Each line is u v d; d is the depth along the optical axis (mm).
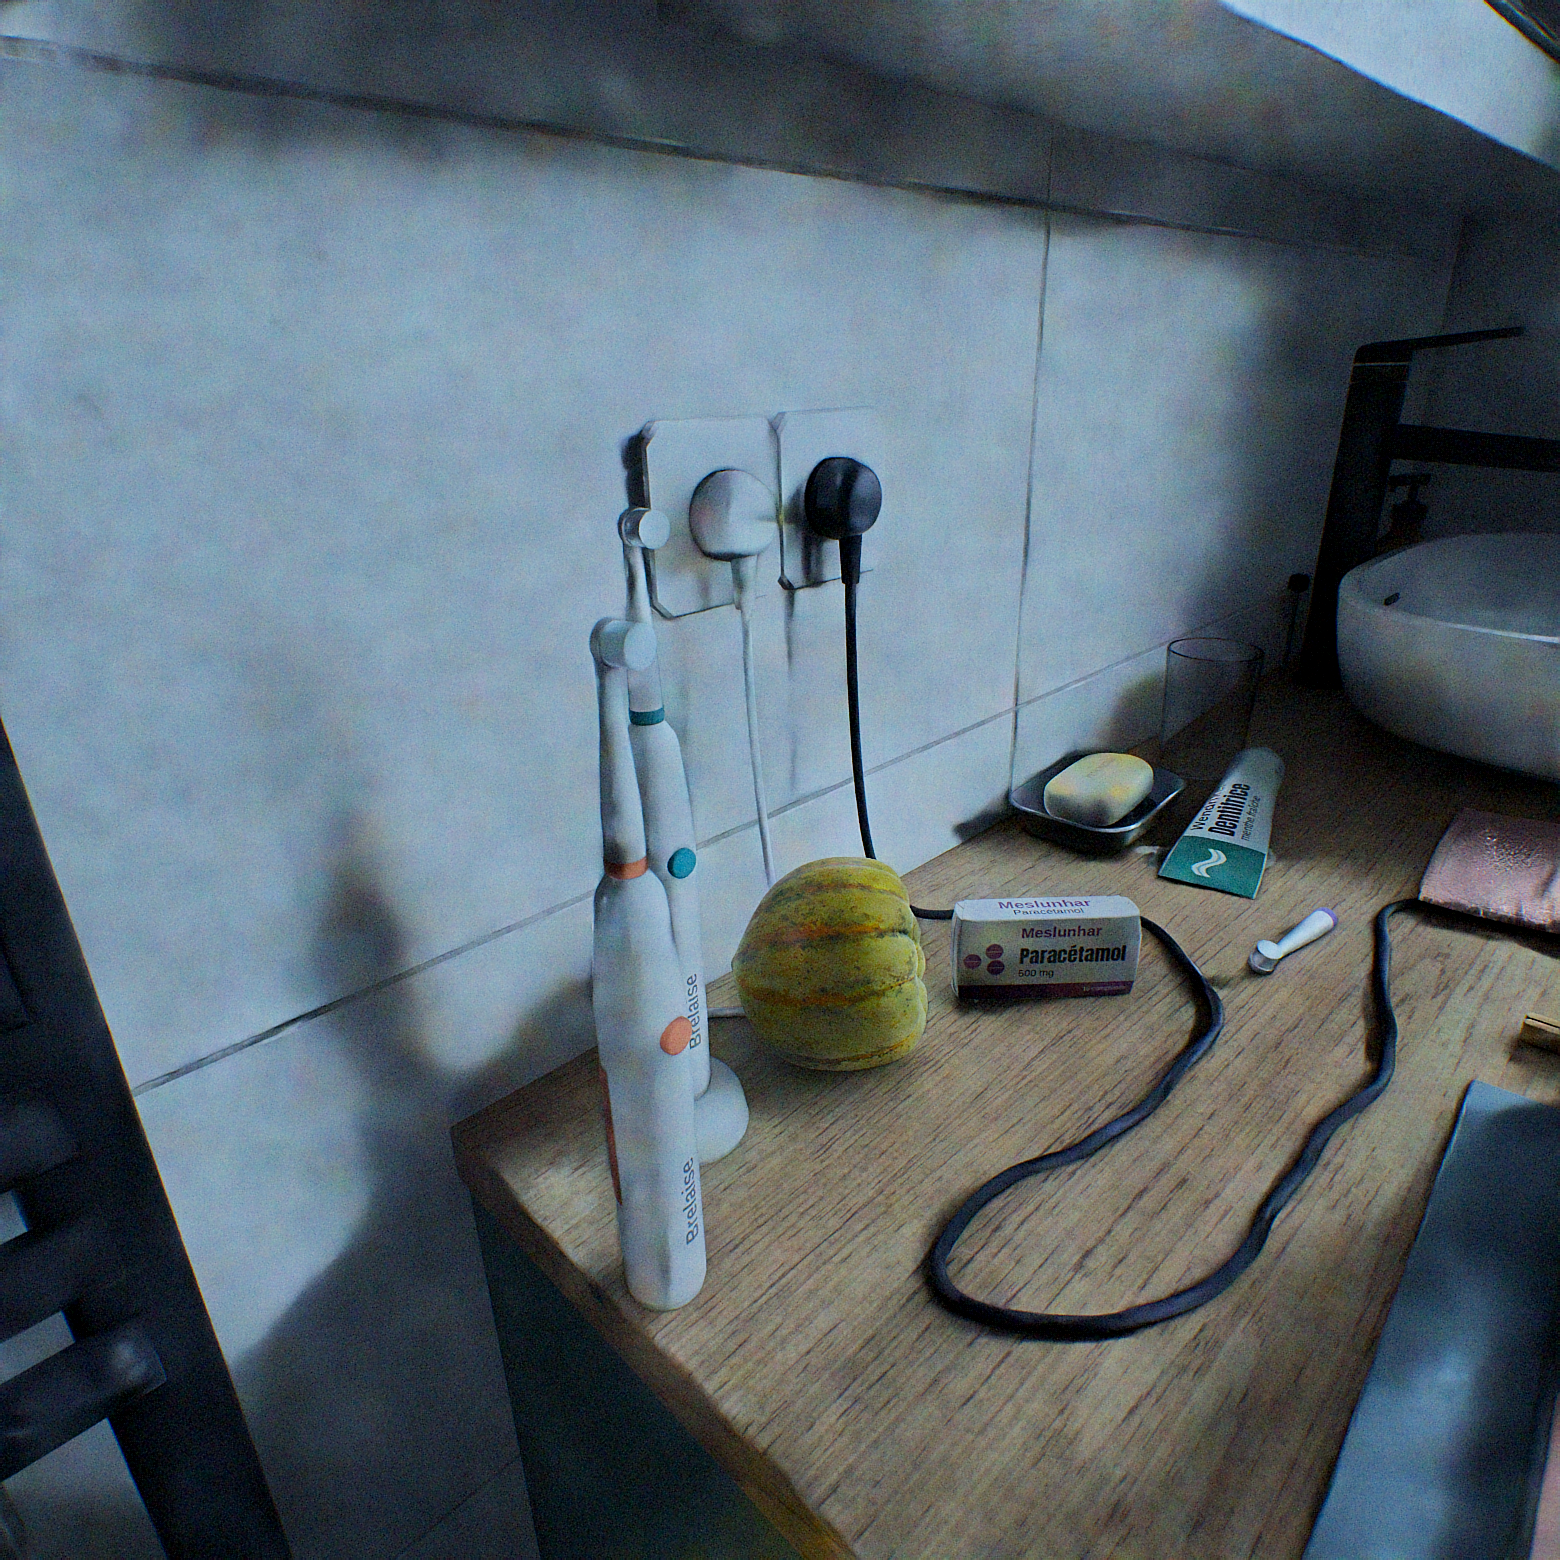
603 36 352
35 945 232
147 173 272
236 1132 361
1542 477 1079
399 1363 442
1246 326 766
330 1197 395
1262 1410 304
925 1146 409
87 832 303
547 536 388
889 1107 431
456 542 362
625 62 360
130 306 277
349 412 325
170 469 294
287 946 356
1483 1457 285
